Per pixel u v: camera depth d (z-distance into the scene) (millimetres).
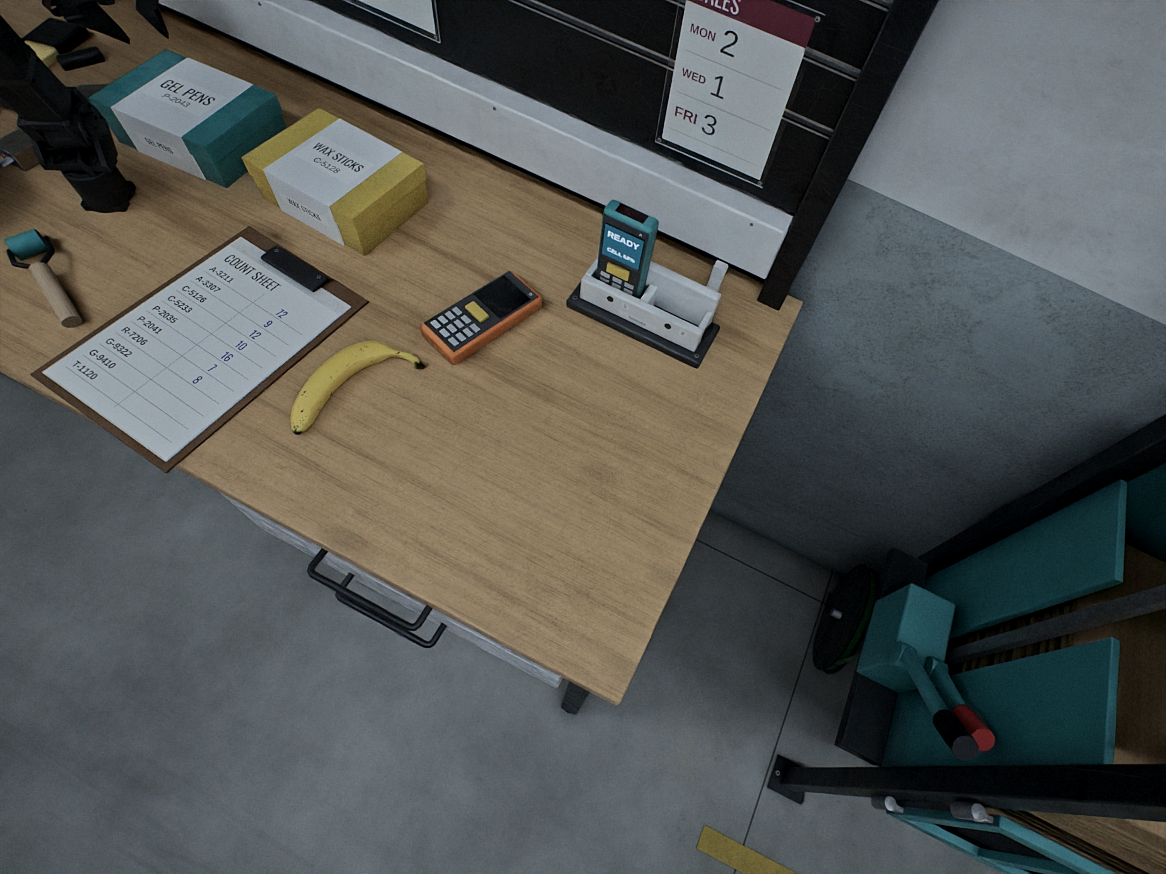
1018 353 929
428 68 900
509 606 707
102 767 1278
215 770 1309
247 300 835
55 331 774
